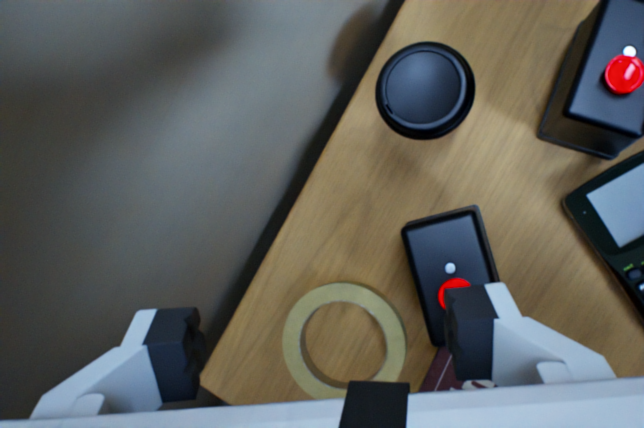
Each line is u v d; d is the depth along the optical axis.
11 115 0.209
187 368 0.146
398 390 0.105
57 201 0.258
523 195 0.484
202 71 0.309
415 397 0.105
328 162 0.521
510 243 0.487
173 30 0.268
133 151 0.291
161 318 0.149
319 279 0.525
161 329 0.145
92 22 0.220
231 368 0.546
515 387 0.105
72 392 0.125
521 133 0.484
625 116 0.349
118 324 0.381
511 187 0.486
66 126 0.238
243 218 0.489
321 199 0.523
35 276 0.273
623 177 0.451
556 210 0.479
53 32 0.206
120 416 0.107
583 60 0.356
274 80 0.397
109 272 0.334
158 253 0.378
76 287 0.311
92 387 0.127
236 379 0.545
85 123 0.247
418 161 0.503
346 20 0.461
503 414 0.098
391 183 0.509
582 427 0.094
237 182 0.434
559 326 0.480
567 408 0.098
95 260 0.313
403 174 0.506
